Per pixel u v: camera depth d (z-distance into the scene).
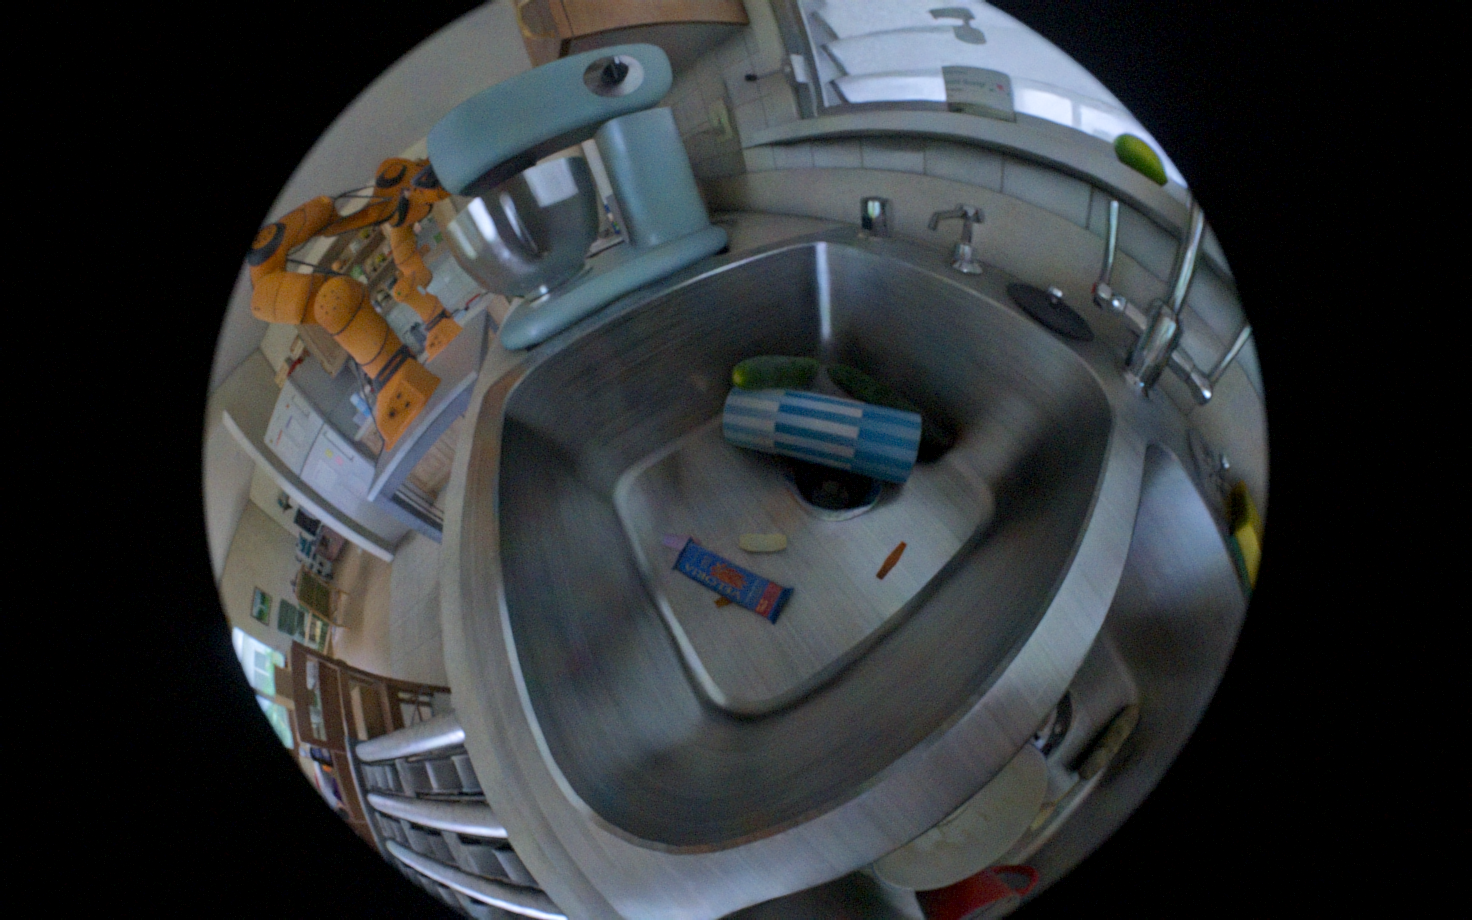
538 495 0.203
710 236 0.295
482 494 0.153
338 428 0.778
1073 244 0.108
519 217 0.160
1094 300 0.095
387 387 0.330
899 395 0.330
